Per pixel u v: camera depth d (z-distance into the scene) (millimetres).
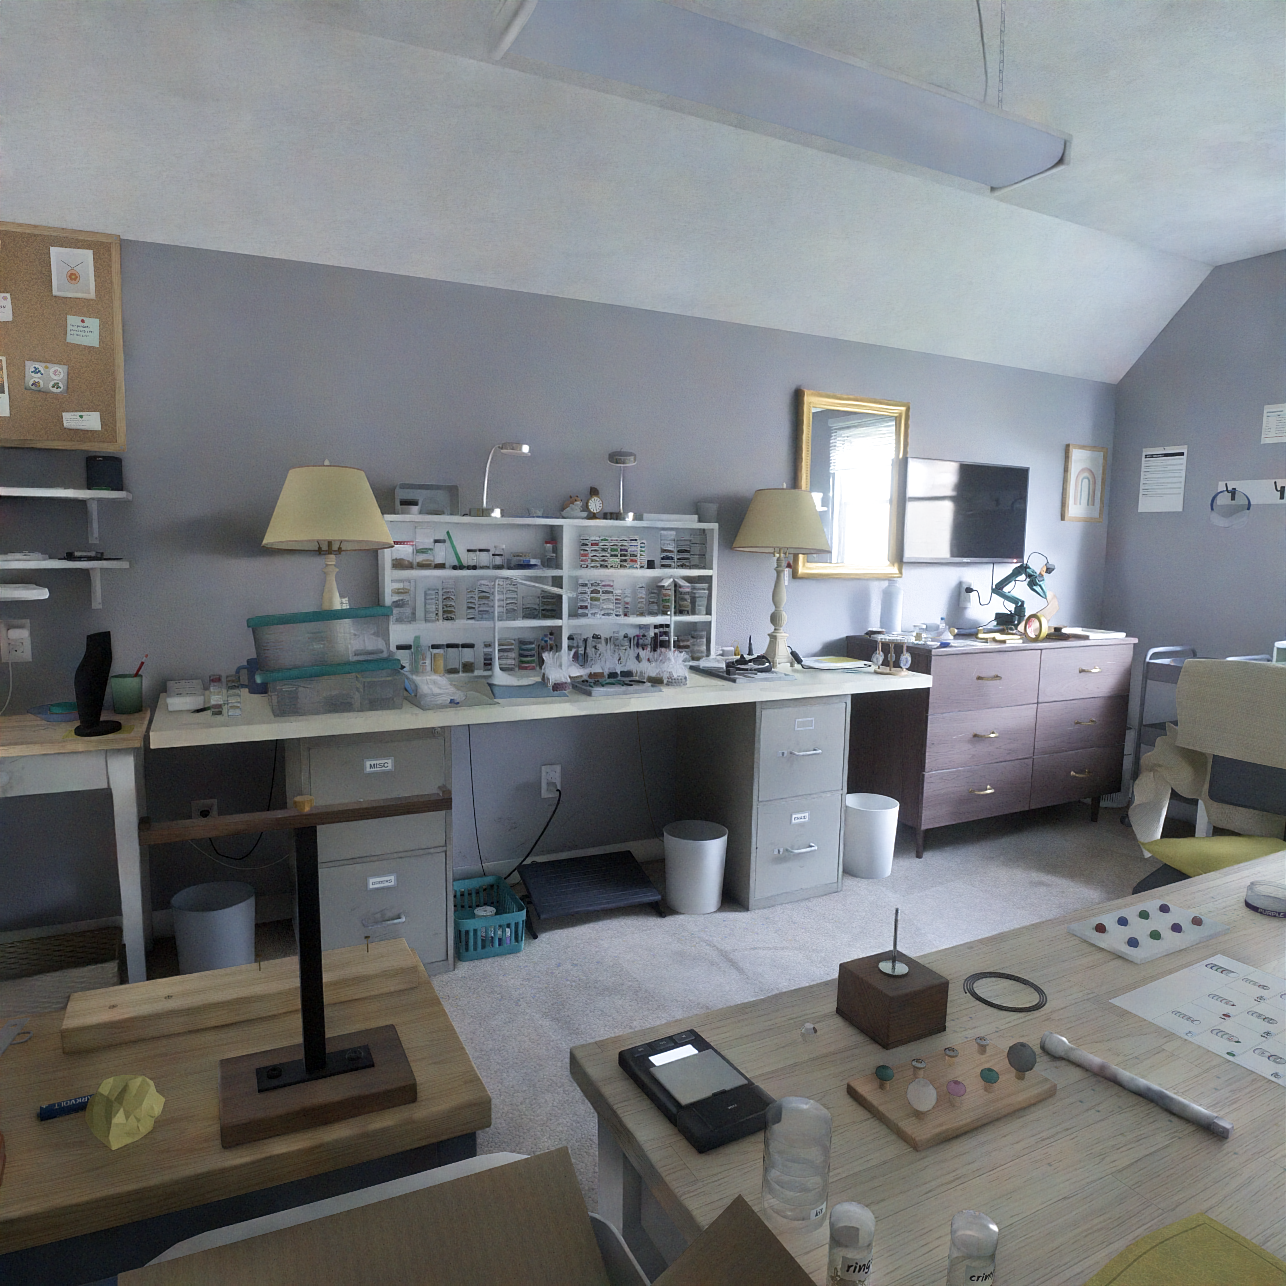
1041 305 3583
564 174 2553
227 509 2504
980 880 3114
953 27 2038
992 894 2988
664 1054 711
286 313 2513
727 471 3237
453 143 2386
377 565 2713
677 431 3126
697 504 3129
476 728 2916
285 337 2520
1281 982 859
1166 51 2091
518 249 2697
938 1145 624
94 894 2456
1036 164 1829
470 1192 514
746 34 1447
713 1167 600
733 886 2902
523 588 2915
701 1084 667
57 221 2220
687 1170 597
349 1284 462
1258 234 3302
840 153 2753
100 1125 584
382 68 2184
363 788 2227
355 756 2209
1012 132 1739
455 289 2721
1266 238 3340
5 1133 608
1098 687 3602
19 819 2352
